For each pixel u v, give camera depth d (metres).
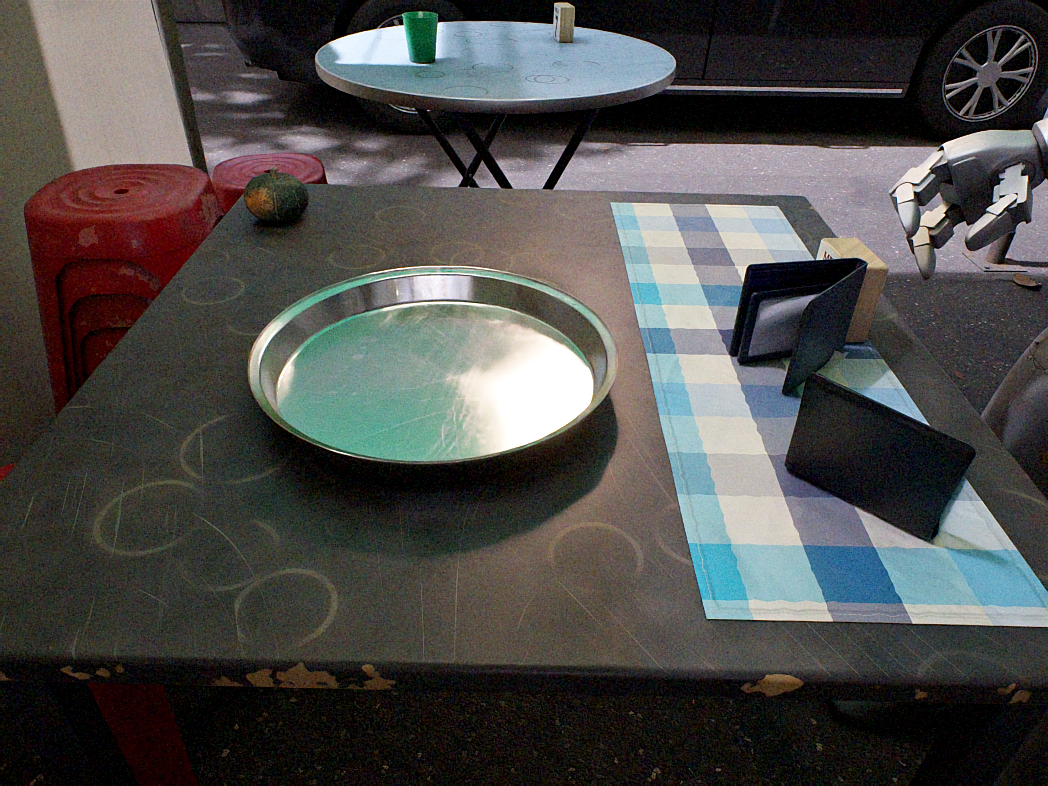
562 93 1.449
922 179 0.728
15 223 1.501
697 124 3.899
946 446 0.452
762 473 0.564
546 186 1.759
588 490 0.546
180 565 0.481
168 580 0.471
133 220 1.188
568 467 0.566
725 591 0.472
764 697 0.437
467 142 3.579
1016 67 3.590
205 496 0.533
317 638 0.439
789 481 0.557
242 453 0.571
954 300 2.386
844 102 4.315
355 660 0.428
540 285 0.733
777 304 0.656
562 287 0.801
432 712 1.208
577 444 0.588
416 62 1.627
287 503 0.529
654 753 1.161
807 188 3.169
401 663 0.428
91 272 1.222
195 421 0.602
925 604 0.467
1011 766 0.882
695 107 4.163
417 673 0.428
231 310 0.747
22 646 0.431
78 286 1.233
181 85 2.214
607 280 0.816
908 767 1.151
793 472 0.565
